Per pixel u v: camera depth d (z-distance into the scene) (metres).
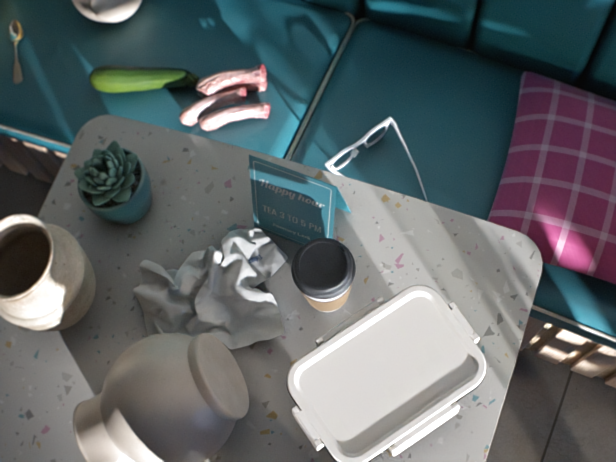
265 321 0.831
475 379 0.642
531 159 1.101
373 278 0.845
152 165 0.866
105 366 0.824
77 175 0.784
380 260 0.848
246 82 1.184
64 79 1.219
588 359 1.378
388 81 1.219
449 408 0.638
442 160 1.196
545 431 1.574
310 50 1.228
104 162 0.775
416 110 1.211
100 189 0.770
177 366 0.688
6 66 1.225
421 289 0.655
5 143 1.370
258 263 0.842
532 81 1.150
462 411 0.821
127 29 1.238
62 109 1.206
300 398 0.637
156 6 1.246
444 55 1.229
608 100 1.139
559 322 1.191
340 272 0.735
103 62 1.225
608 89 1.188
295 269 0.735
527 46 1.160
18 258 0.773
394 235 0.854
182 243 0.849
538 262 0.851
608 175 1.072
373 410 0.639
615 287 1.162
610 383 1.471
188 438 0.693
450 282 0.845
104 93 1.213
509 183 1.113
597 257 1.086
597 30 1.068
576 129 1.093
